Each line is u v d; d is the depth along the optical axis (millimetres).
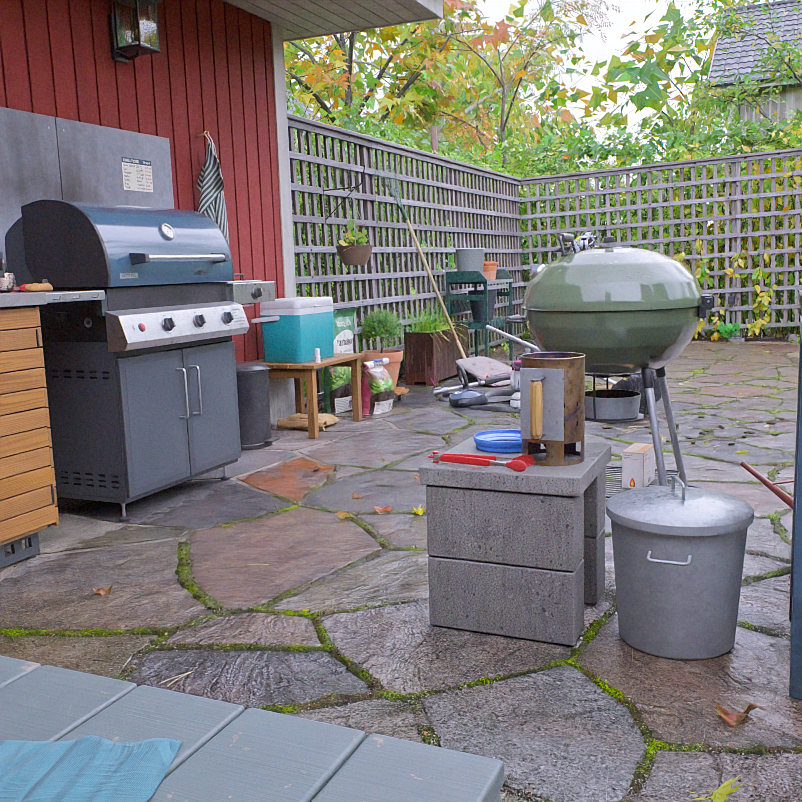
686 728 1801
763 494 3527
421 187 8177
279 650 2222
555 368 2190
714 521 2021
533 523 2174
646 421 5166
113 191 4076
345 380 5783
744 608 2395
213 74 4778
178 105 4516
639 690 1963
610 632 2269
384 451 4561
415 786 611
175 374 3577
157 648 2253
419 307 7733
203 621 2413
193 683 2060
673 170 10099
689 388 6410
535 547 2182
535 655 2149
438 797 598
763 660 2091
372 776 624
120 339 3225
